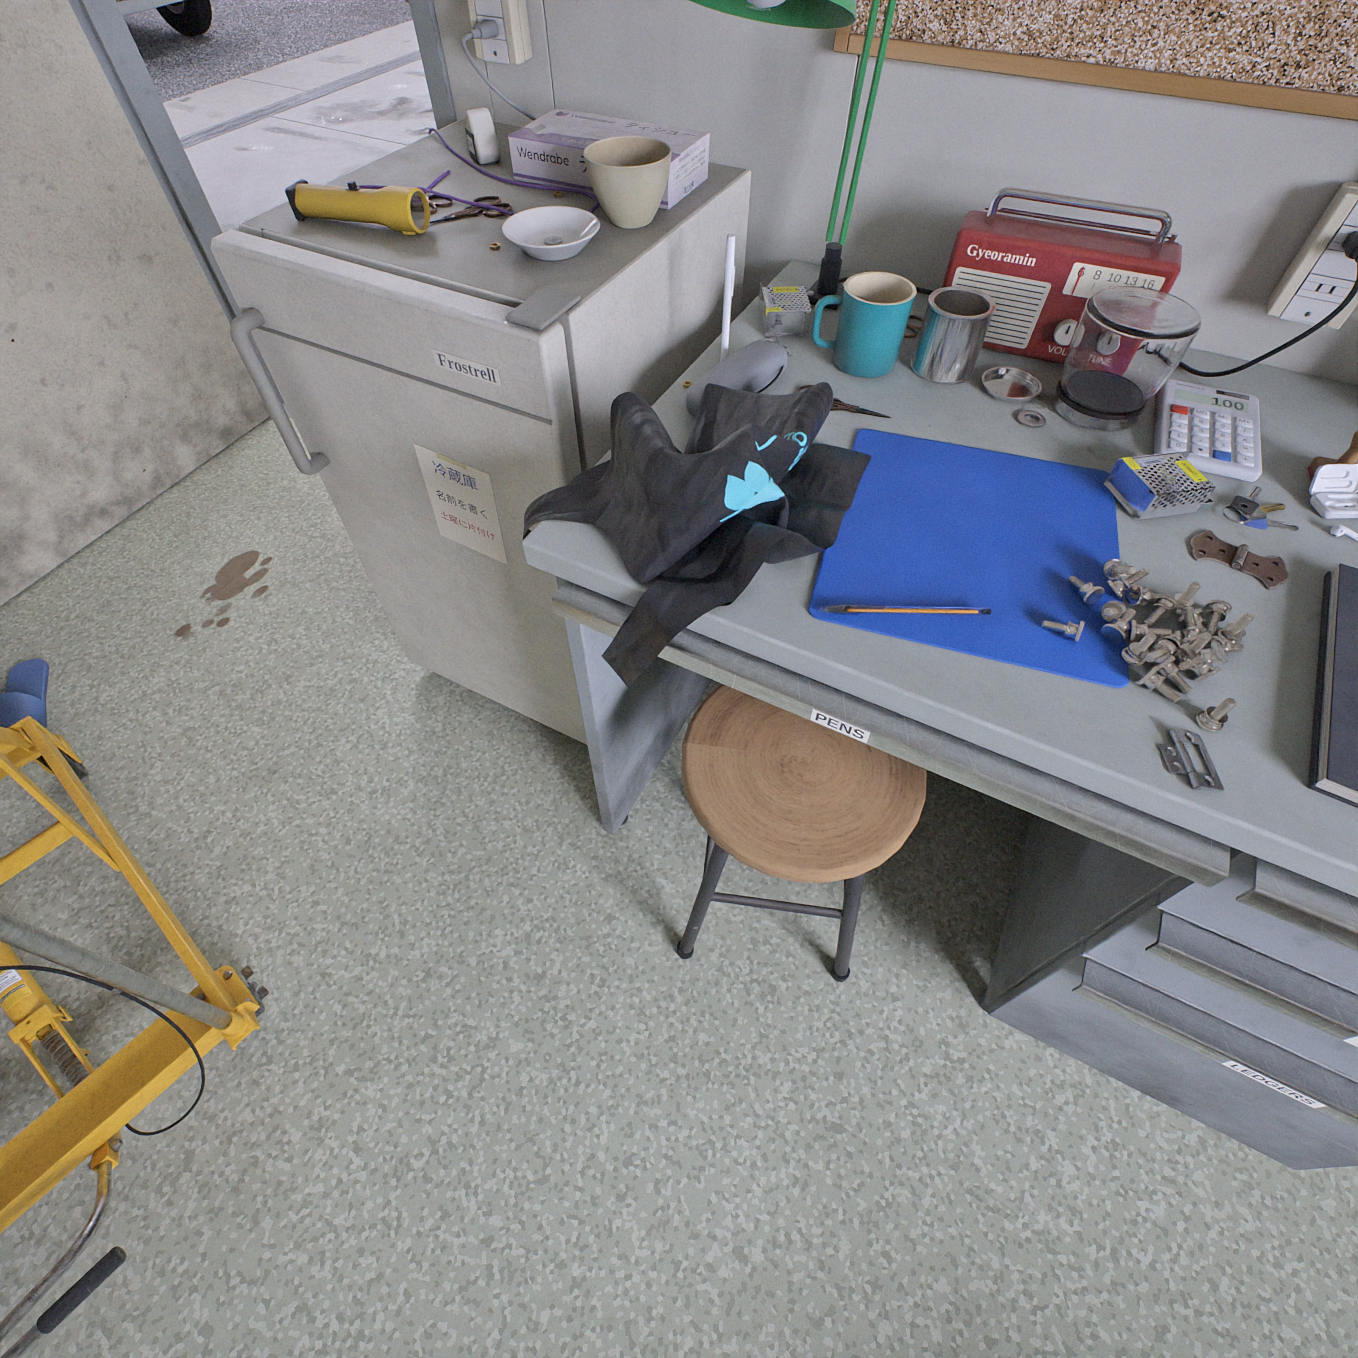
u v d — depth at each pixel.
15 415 1.517
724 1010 1.109
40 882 1.236
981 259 0.836
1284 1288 0.910
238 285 0.865
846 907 0.965
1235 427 0.780
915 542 0.693
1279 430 0.805
